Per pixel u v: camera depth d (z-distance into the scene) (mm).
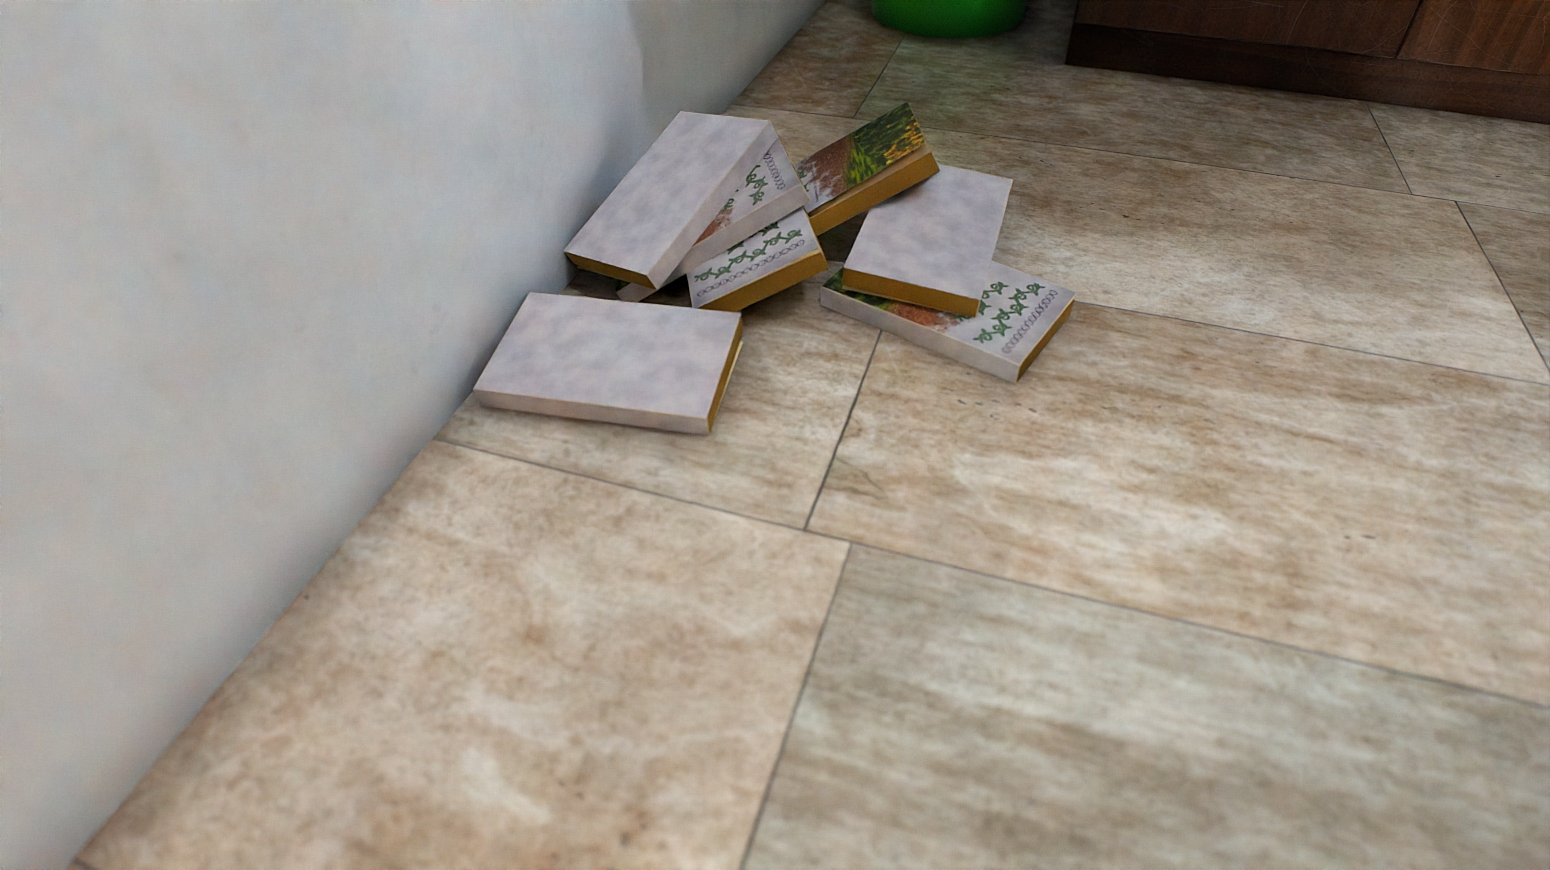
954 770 402
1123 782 394
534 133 618
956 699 429
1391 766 395
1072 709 423
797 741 415
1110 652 446
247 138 389
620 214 690
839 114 959
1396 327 650
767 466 553
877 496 532
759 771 404
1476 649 440
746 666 446
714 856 375
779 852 376
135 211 345
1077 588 477
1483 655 437
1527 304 671
